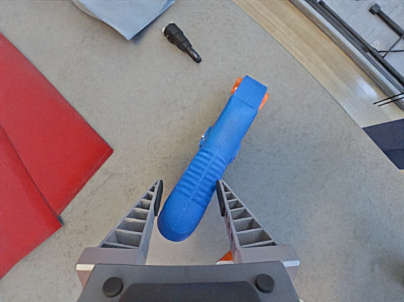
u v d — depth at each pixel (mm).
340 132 247
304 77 251
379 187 242
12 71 244
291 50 1020
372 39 1004
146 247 97
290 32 1027
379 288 234
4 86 243
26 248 227
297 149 245
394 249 237
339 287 234
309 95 250
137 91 249
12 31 254
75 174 236
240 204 125
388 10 1018
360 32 1008
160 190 137
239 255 85
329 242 238
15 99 241
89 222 238
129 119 246
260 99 184
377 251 237
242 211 120
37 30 254
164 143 245
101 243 88
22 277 232
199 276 63
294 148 245
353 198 241
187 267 66
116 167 242
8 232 228
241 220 109
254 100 181
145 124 246
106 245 89
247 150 245
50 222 229
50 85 245
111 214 239
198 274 63
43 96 242
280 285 60
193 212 129
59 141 239
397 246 237
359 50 978
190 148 244
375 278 235
